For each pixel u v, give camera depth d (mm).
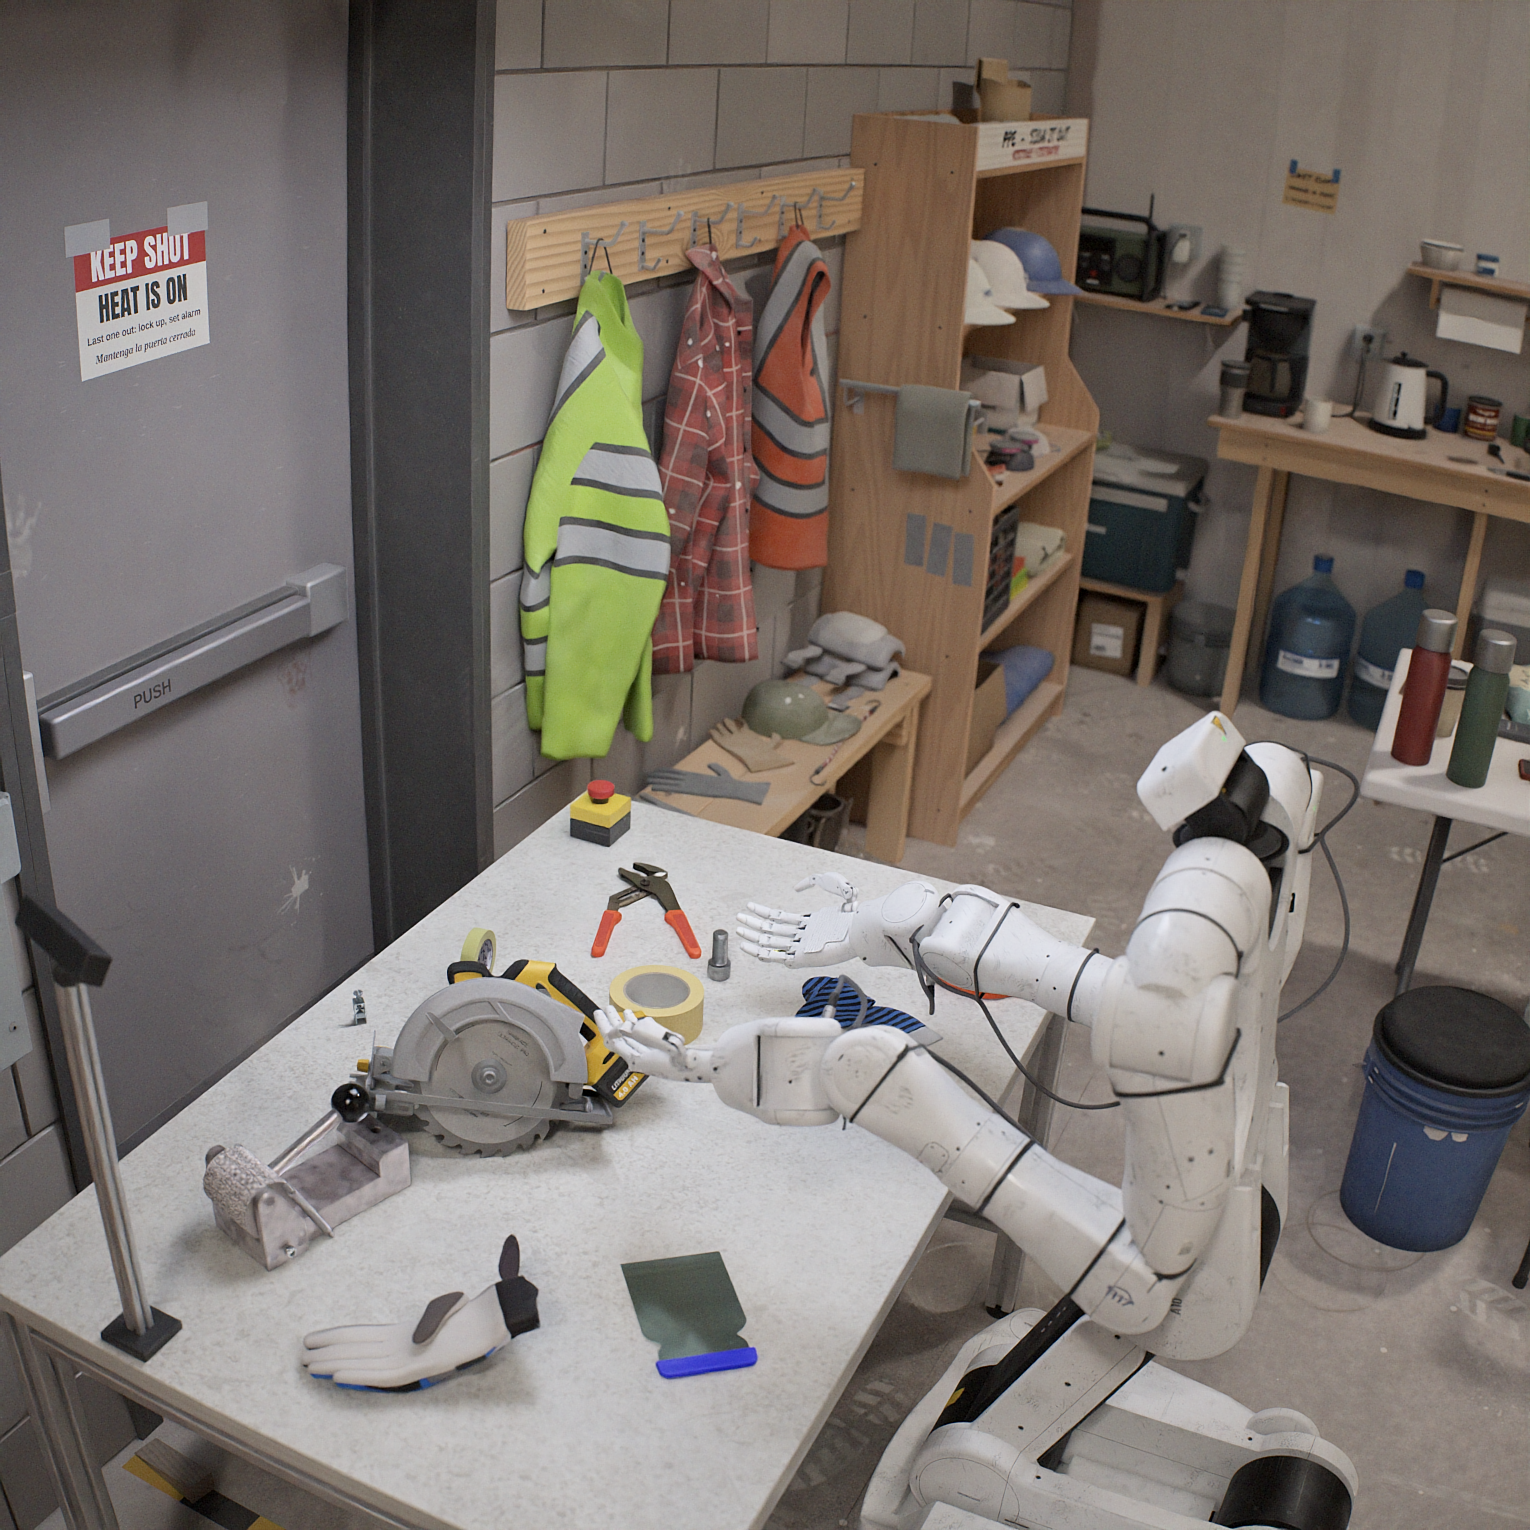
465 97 2294
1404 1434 2401
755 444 3354
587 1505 1383
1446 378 4535
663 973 2087
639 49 2676
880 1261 1697
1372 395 4908
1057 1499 1773
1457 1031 2712
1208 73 4744
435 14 2261
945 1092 1477
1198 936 1313
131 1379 1494
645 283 2902
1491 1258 2783
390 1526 1415
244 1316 1561
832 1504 2283
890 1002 2143
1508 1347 2571
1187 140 4857
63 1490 1708
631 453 2693
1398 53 4462
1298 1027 3464
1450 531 4954
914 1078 1469
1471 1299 2685
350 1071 1944
